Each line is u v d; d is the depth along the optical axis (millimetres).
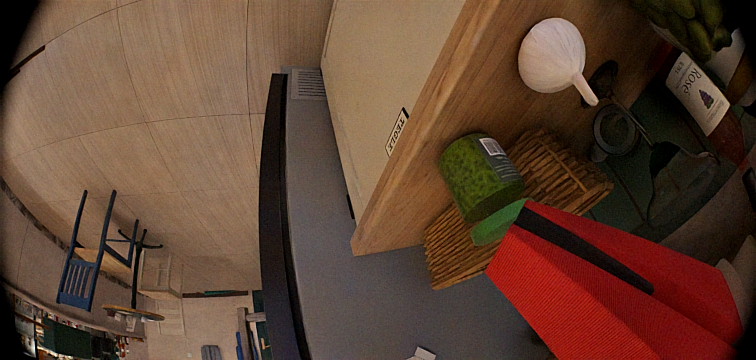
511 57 131
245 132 1027
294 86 713
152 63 529
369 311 374
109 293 1480
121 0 244
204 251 1874
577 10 96
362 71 375
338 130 523
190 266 2067
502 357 374
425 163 215
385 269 434
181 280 1844
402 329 369
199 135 919
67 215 664
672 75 110
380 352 332
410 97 229
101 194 804
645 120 224
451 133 188
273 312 319
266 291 336
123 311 811
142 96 602
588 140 298
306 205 463
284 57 794
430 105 167
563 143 200
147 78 561
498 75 144
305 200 470
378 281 414
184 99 736
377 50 311
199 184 1177
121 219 1066
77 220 576
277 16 642
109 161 703
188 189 1169
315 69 836
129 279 1904
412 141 195
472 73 138
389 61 278
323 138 601
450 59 140
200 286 2719
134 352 1704
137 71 508
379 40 302
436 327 388
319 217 457
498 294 473
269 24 656
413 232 372
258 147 1137
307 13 674
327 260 408
